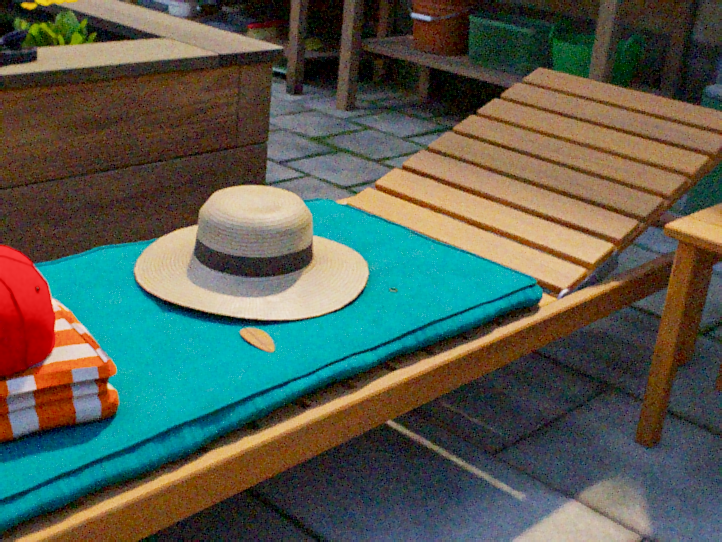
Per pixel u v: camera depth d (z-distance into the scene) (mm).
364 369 1396
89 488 1097
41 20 2533
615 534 1609
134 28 2188
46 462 1095
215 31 2224
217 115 2073
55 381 1125
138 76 1905
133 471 1134
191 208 2103
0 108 1724
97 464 1112
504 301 1627
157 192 2025
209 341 1378
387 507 1621
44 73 1745
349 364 1379
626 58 3379
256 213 1531
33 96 1761
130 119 1922
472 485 1699
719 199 3050
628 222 1887
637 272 1886
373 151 3512
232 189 1613
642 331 2329
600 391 2049
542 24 3737
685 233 1690
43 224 1859
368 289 1589
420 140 3703
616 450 1841
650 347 2254
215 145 2095
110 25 2245
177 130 2011
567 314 1717
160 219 2053
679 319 1756
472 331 1598
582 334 2285
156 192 2023
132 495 1123
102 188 1927
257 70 2111
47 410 1133
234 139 2127
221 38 2155
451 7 3770
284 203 1583
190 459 1197
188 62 1958
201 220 1537
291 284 1523
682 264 1728
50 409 1135
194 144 2054
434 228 1963
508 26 3581
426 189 2077
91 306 1447
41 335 1128
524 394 2004
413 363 1471
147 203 2016
